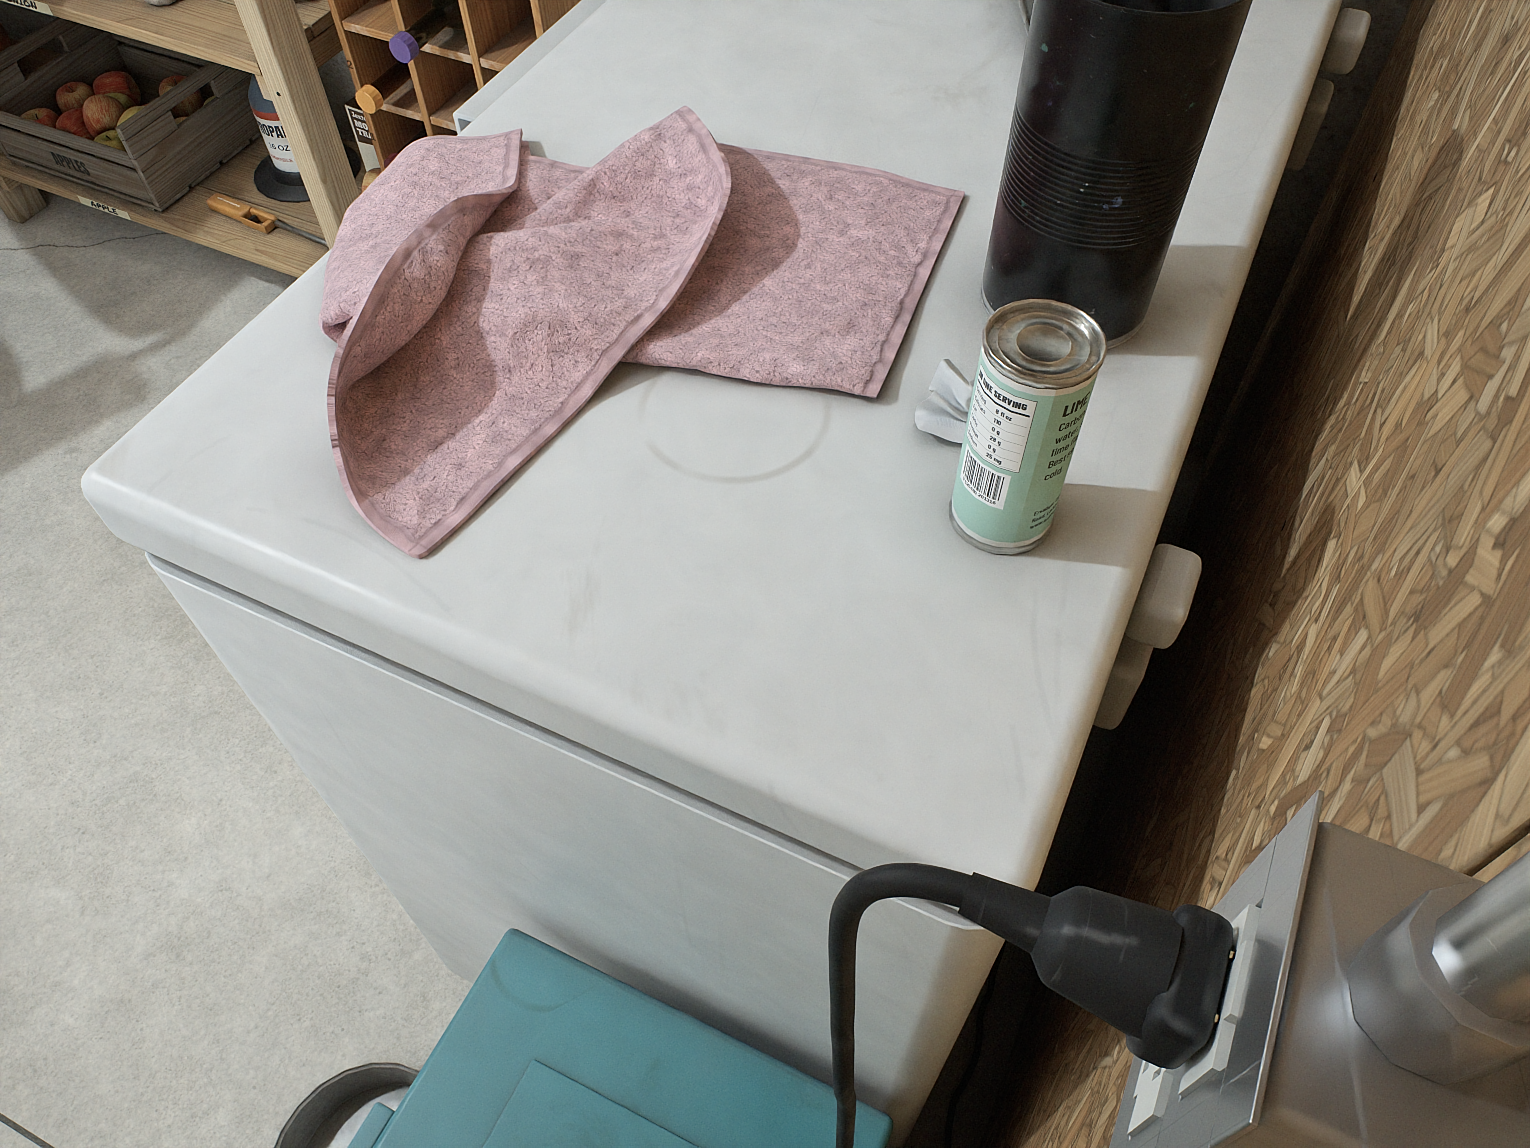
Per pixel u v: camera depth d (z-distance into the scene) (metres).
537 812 0.675
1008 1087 1.104
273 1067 1.229
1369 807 0.337
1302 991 0.187
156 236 2.092
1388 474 0.476
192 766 1.446
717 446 0.617
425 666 0.574
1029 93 0.568
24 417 1.817
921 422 0.622
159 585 1.616
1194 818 0.631
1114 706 0.659
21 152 1.969
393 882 1.018
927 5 0.899
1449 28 0.818
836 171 0.755
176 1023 1.257
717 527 0.583
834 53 0.857
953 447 0.616
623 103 0.818
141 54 2.092
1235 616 0.771
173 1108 1.205
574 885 0.759
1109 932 0.216
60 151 1.912
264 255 1.853
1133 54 0.515
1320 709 0.440
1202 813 0.611
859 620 0.548
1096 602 0.554
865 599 0.556
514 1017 0.825
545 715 0.552
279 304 0.688
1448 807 0.277
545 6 1.364
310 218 1.911
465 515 0.583
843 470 0.606
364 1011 1.264
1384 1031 0.178
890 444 0.617
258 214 1.891
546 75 0.840
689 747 0.513
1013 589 0.559
